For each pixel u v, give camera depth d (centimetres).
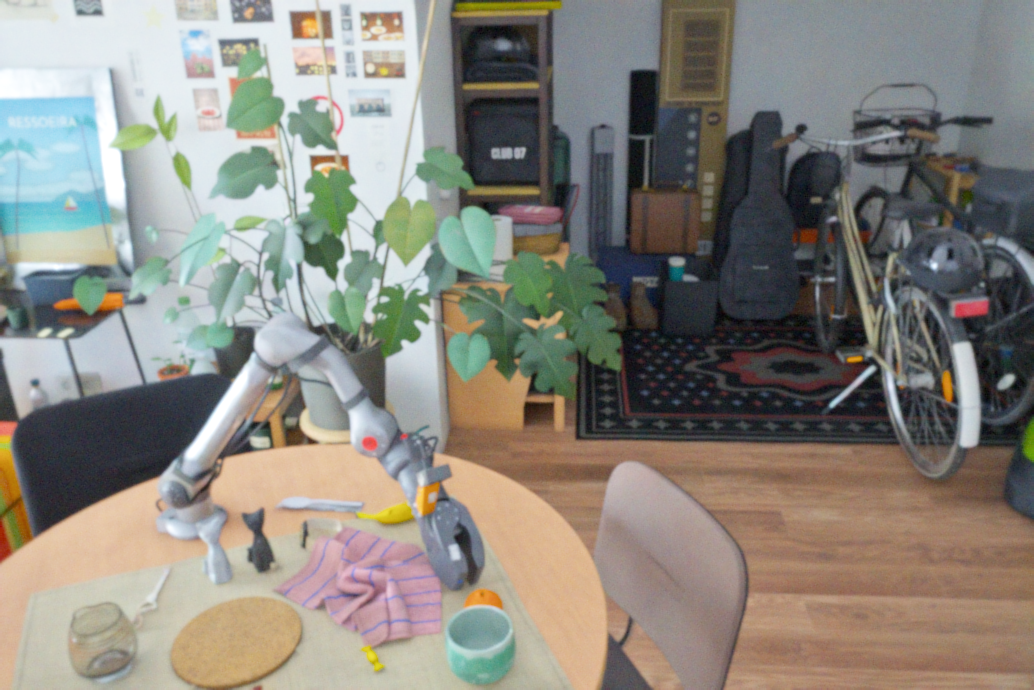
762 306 436.8
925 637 228.2
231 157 236.8
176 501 147.9
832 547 265.3
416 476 140.4
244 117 230.7
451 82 345.0
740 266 433.4
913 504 286.1
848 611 238.2
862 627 232.2
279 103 230.2
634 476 156.0
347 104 273.5
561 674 120.5
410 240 233.5
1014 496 277.9
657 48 468.3
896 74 464.8
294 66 270.0
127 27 269.0
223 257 297.3
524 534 151.9
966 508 283.2
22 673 123.0
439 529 133.0
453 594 136.9
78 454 185.5
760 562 259.2
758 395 363.2
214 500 164.3
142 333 311.3
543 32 337.8
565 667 121.9
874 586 247.8
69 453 184.4
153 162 285.7
